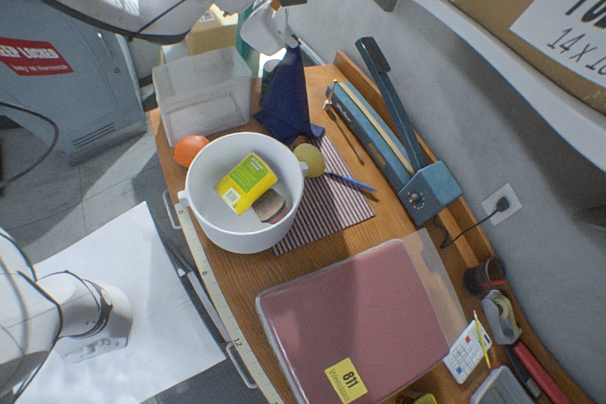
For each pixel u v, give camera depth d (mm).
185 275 1245
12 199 1283
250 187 504
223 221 550
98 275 562
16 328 226
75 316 333
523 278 545
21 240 1198
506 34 219
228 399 1118
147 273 599
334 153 709
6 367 213
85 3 208
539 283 504
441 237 666
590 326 443
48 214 1289
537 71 211
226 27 780
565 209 410
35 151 1443
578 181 379
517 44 215
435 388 495
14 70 917
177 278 612
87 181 1439
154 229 649
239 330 494
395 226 654
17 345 222
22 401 431
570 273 437
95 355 474
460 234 621
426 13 507
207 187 557
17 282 251
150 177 1545
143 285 585
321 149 707
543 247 474
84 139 1340
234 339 485
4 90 954
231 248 488
